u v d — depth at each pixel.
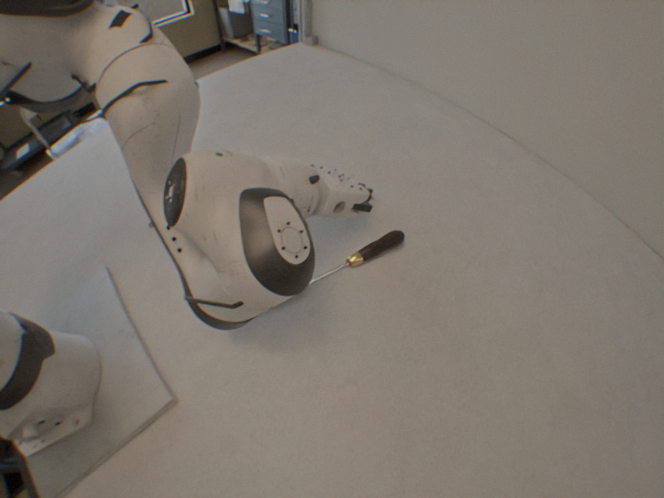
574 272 0.492
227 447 0.330
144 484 0.288
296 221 0.280
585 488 0.290
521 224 0.547
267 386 0.378
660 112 0.378
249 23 2.644
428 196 0.570
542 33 0.473
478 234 0.527
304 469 0.323
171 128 0.257
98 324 0.384
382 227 0.524
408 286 0.465
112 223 0.511
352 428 0.353
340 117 0.705
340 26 0.867
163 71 0.223
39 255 0.463
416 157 0.633
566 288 0.472
